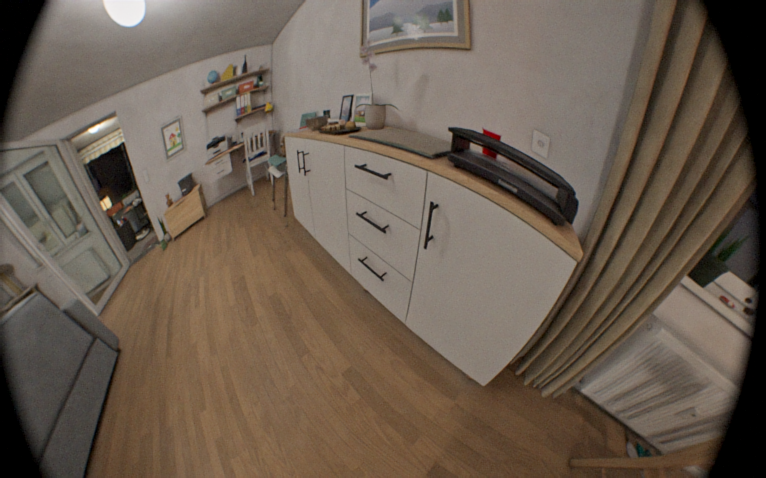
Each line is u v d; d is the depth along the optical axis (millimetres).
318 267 1388
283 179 2800
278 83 2094
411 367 863
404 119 994
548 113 386
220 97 1692
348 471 451
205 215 2062
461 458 449
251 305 1080
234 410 536
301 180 1259
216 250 1484
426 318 772
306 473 411
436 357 893
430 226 557
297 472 404
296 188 1388
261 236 1664
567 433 286
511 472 302
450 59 618
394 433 604
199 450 277
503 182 384
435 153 549
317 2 909
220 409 502
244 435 457
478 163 441
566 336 395
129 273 909
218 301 1043
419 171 557
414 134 820
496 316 496
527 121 487
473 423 573
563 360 405
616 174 154
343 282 1292
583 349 314
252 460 375
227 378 657
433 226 593
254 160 2245
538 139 474
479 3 333
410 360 893
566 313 396
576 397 394
